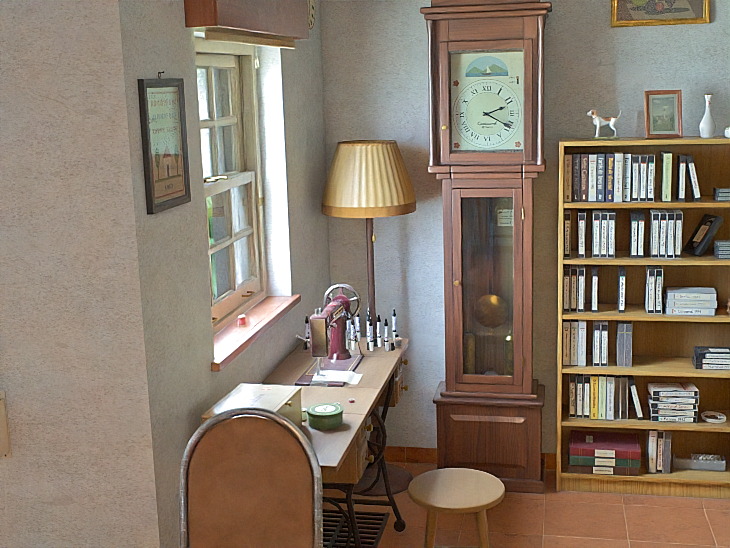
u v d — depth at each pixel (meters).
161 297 2.629
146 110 2.479
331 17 4.334
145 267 2.525
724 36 4.031
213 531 2.453
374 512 3.823
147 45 2.526
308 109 4.147
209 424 2.452
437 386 4.572
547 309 4.399
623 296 4.123
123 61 2.388
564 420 4.236
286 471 2.421
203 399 2.947
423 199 4.412
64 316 2.553
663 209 4.189
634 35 4.099
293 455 2.419
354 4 4.303
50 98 2.441
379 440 3.895
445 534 3.923
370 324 3.787
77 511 2.662
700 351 4.112
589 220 4.260
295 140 3.947
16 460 2.669
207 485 2.452
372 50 4.326
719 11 4.016
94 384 2.575
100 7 2.369
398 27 4.285
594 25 4.122
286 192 3.825
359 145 4.043
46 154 2.473
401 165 4.114
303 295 4.091
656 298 4.095
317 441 2.871
